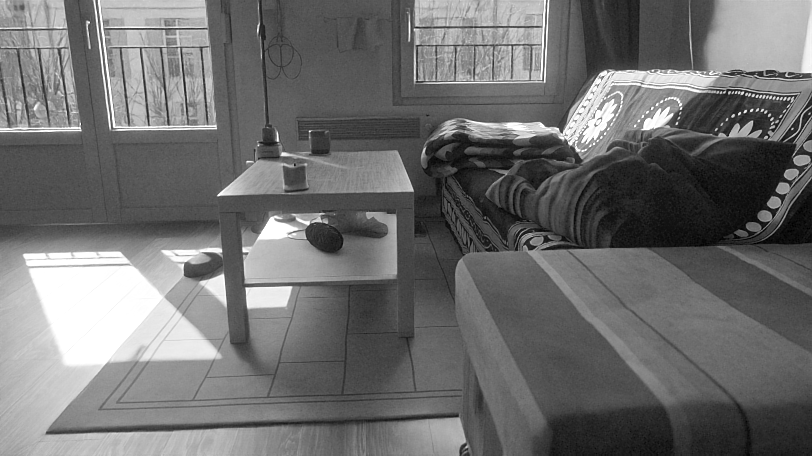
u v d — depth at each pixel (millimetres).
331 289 2269
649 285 997
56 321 2013
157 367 1686
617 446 614
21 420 1445
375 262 1972
